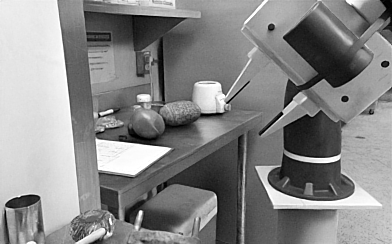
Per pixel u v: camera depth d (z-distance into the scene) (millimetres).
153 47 1768
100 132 1212
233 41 1558
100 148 1038
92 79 1454
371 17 302
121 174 849
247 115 1444
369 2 298
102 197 802
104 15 1471
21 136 561
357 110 320
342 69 297
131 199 811
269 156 1592
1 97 527
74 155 653
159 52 1814
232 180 1722
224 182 1749
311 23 290
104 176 846
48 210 622
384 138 4147
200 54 1658
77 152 656
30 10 550
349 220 2382
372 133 4347
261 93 1544
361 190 886
